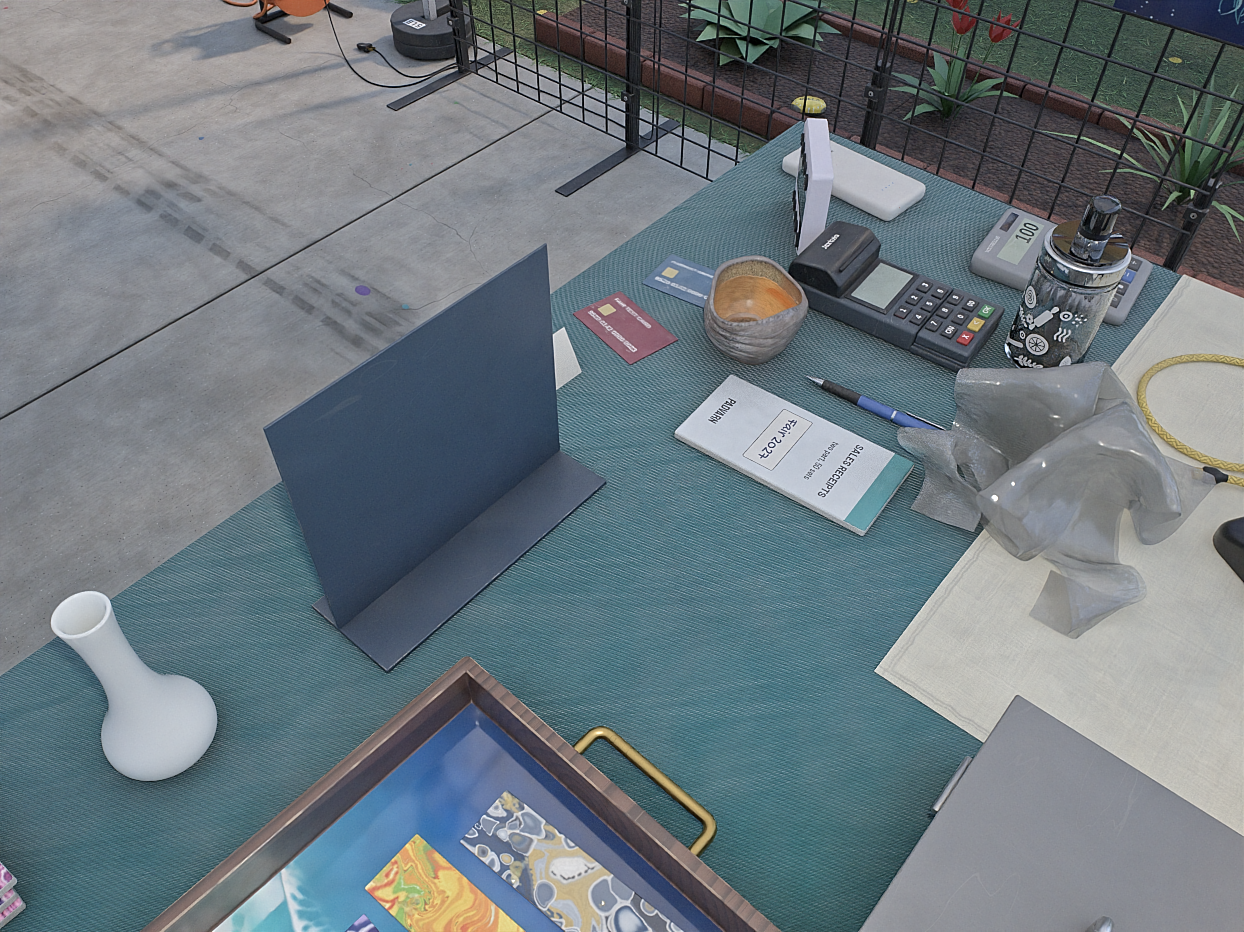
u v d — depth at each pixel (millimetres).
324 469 595
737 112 2544
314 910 560
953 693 661
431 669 672
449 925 553
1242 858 501
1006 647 684
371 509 649
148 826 600
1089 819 513
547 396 746
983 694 660
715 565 730
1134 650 683
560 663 675
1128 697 659
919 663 676
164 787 616
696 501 770
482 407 688
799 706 655
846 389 840
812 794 615
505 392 701
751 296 893
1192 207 1666
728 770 625
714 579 722
